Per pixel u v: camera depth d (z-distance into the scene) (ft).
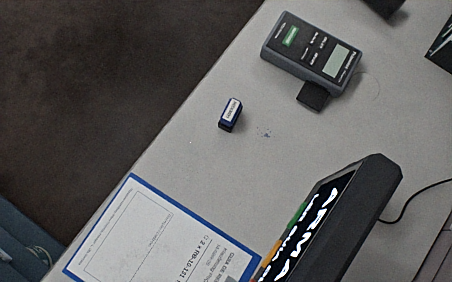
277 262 1.618
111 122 5.943
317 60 2.851
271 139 2.877
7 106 5.930
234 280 2.579
